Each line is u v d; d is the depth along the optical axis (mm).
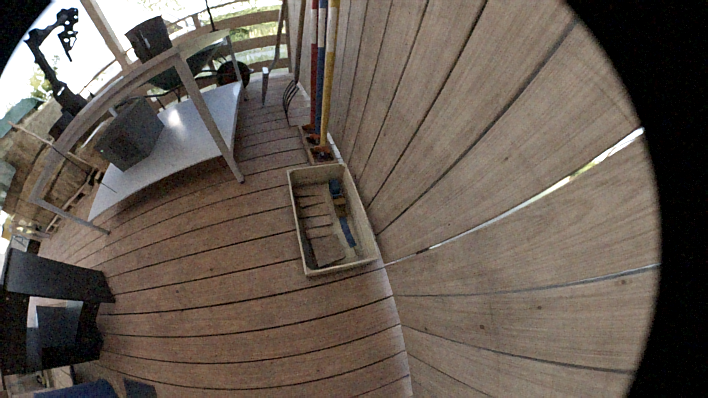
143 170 648
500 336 167
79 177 742
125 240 749
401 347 598
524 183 112
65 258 673
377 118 441
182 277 689
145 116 581
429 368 398
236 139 987
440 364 345
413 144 341
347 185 742
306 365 583
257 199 821
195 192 846
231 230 767
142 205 833
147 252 726
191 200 828
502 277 177
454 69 134
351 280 696
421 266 434
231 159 667
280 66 1337
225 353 588
